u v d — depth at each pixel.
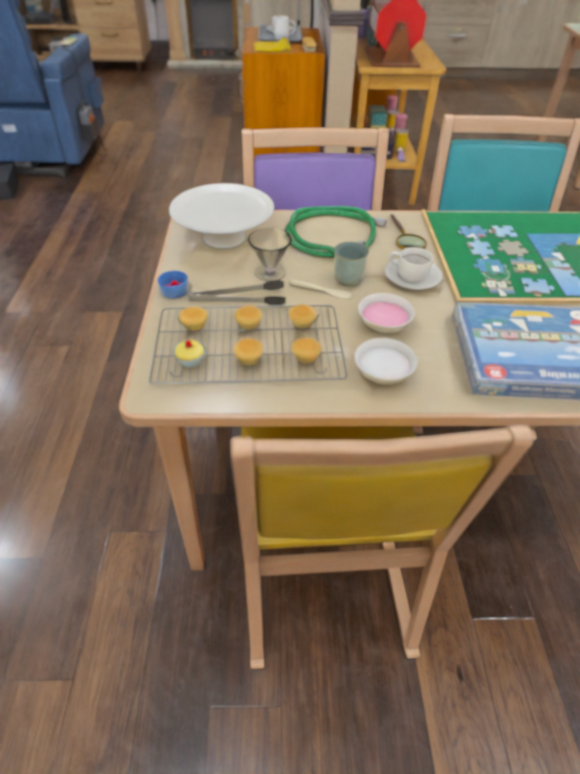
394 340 1.159
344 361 1.147
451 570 1.627
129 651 1.451
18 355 2.277
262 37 2.870
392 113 3.399
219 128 4.123
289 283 1.369
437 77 2.782
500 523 1.743
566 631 1.505
